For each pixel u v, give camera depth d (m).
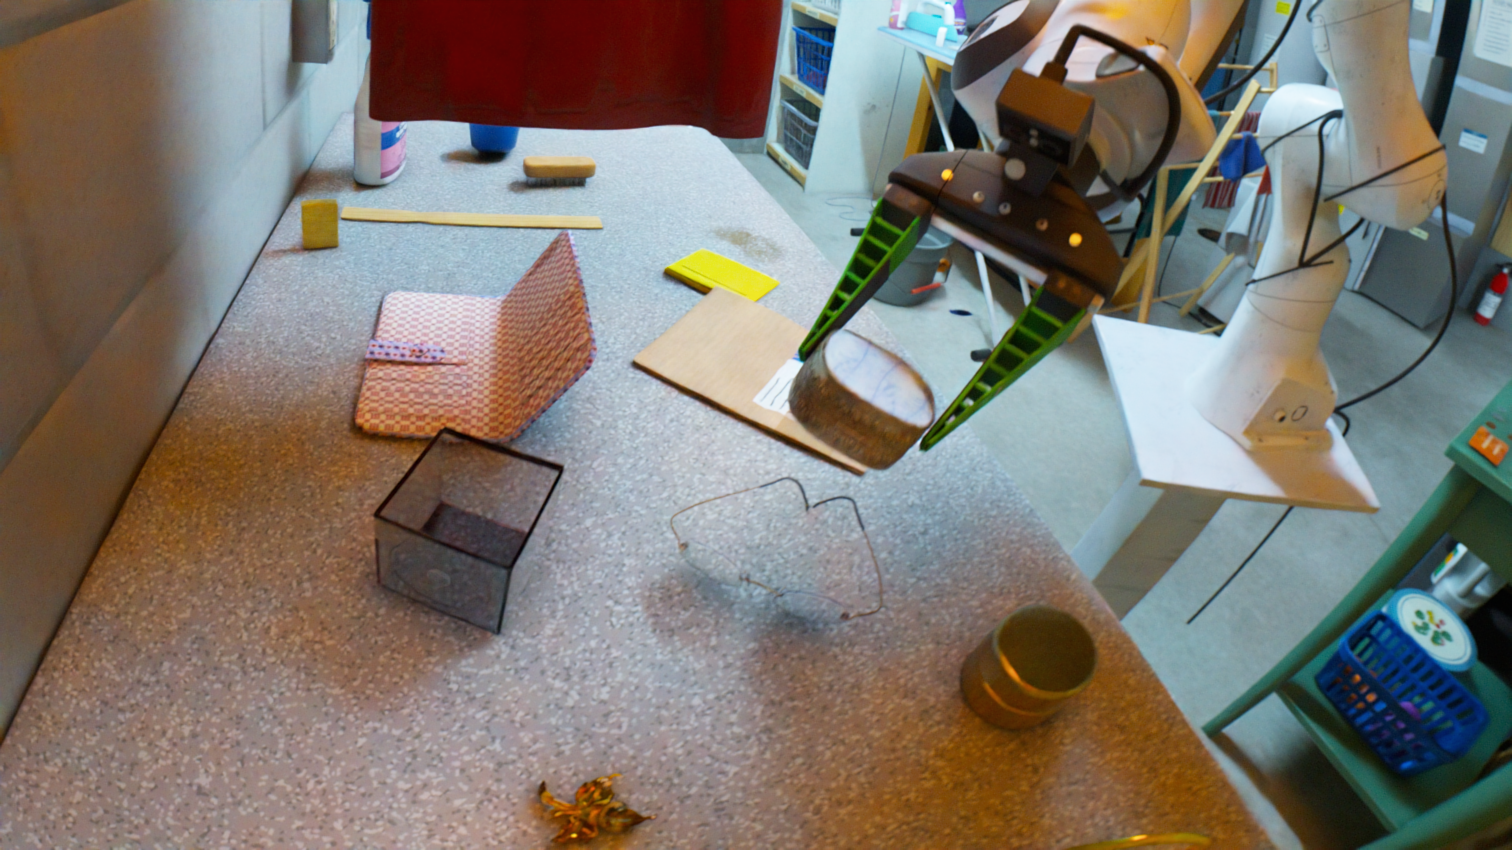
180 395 0.468
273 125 0.752
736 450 0.424
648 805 0.177
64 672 0.220
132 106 0.404
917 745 0.179
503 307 0.596
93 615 0.260
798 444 0.422
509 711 0.235
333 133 1.035
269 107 0.721
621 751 0.209
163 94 0.451
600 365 0.528
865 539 0.328
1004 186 0.289
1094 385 1.411
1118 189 0.274
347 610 0.294
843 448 0.234
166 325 0.451
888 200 0.319
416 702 0.239
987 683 0.189
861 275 0.314
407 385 0.485
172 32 0.462
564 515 0.371
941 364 1.634
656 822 0.167
